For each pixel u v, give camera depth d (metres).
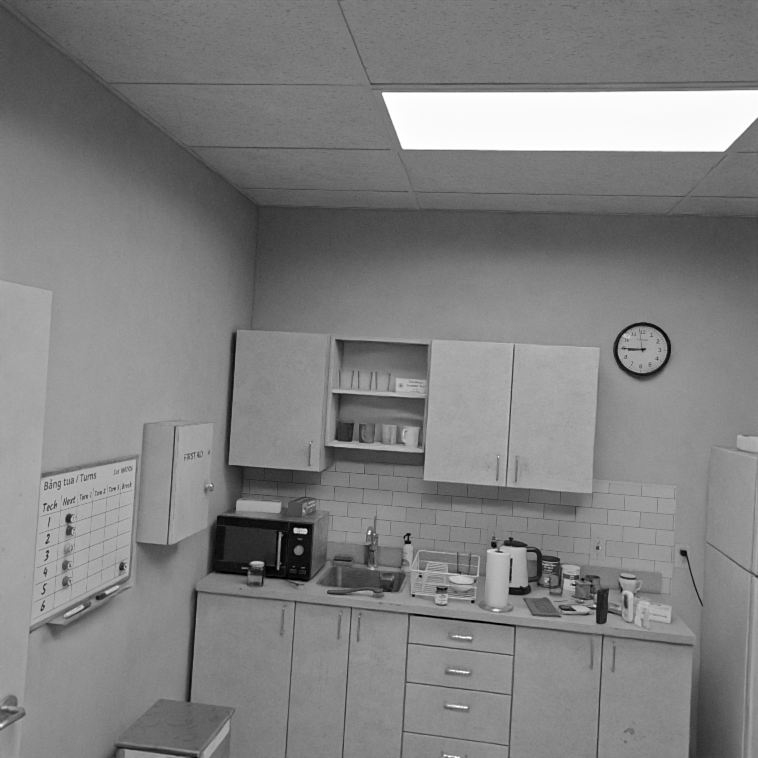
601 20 1.768
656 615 3.132
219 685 3.278
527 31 1.840
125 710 2.763
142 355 2.716
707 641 3.394
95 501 2.435
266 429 3.549
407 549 3.673
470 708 3.120
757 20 1.739
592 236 3.651
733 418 3.543
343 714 3.195
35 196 2.052
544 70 2.061
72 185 2.222
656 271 3.604
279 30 1.919
